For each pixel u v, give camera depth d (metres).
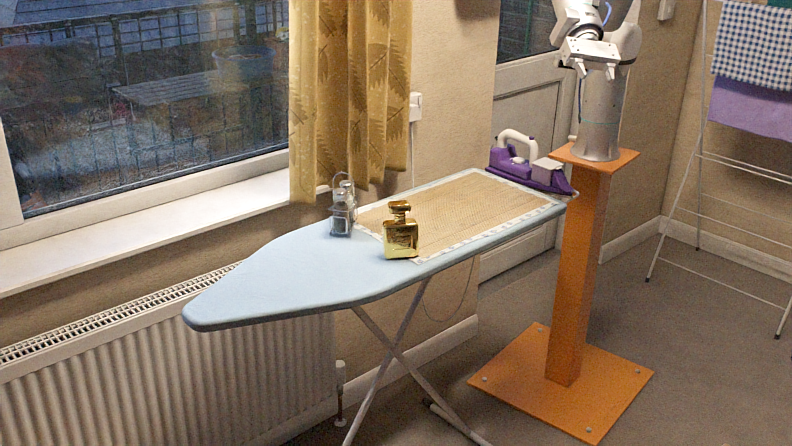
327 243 1.886
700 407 2.671
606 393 2.713
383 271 1.764
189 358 1.974
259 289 1.681
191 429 2.059
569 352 2.674
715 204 3.655
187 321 1.582
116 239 1.842
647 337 3.058
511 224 1.999
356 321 2.532
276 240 1.896
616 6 1.827
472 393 2.719
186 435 2.061
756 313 3.235
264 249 1.851
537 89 3.209
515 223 2.005
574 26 1.774
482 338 3.031
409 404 2.658
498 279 3.448
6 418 1.671
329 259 1.811
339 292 1.676
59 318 1.784
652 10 3.141
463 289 2.903
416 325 2.774
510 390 2.719
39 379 1.698
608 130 2.297
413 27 2.241
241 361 2.099
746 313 3.234
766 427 2.582
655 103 3.443
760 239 3.535
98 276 1.815
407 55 2.124
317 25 1.849
